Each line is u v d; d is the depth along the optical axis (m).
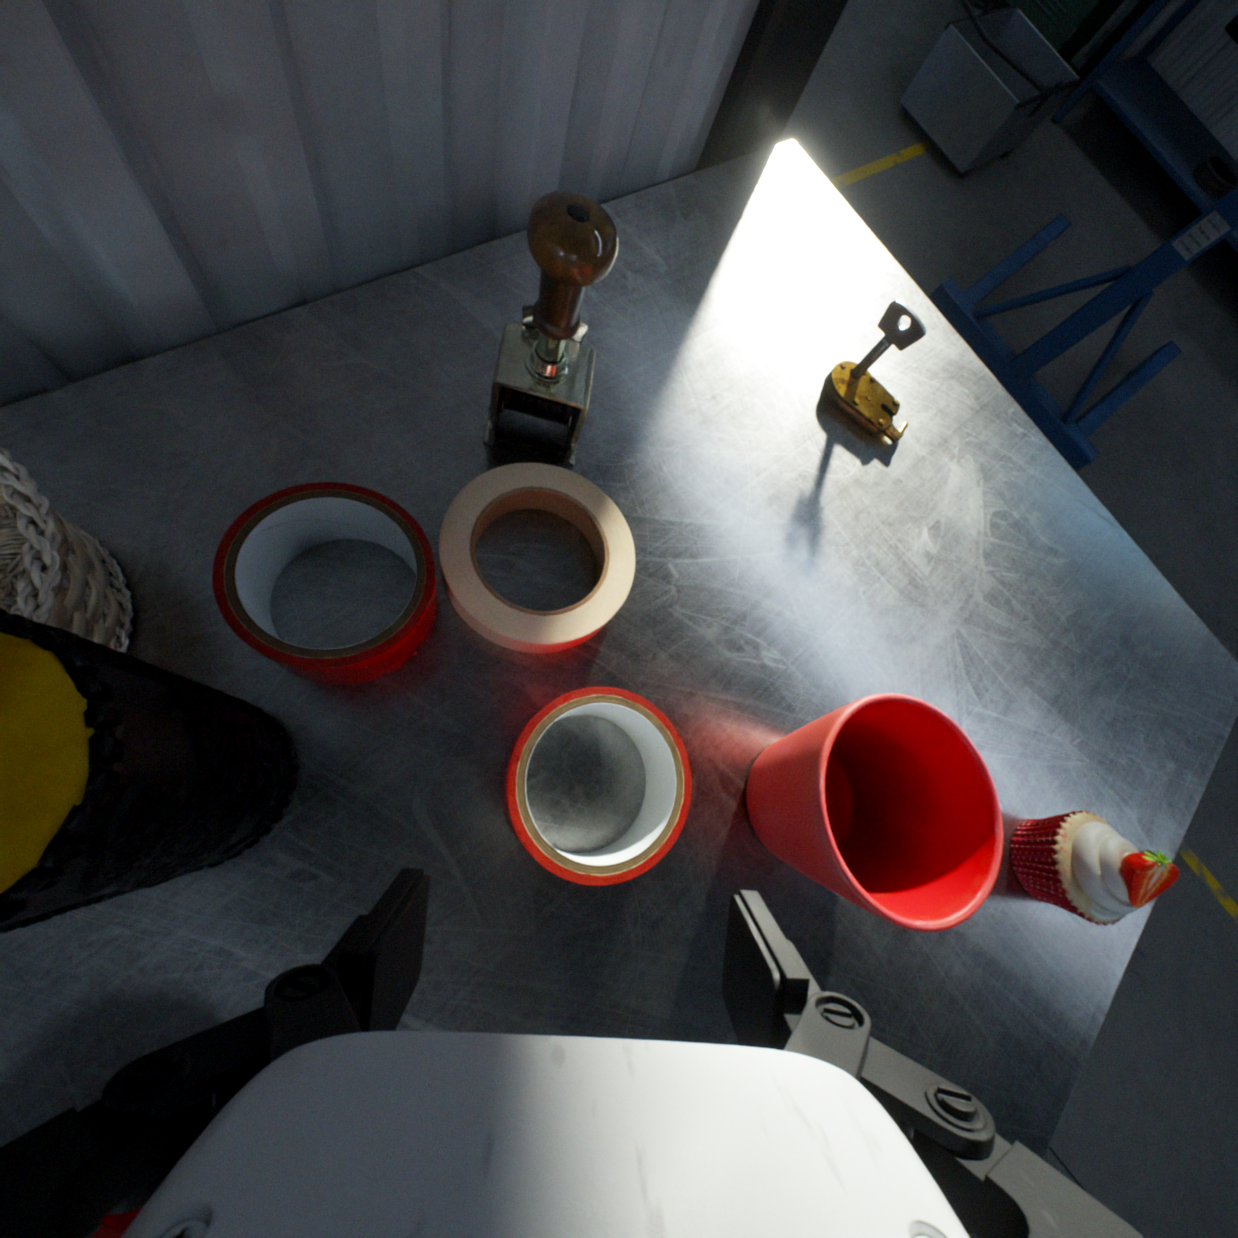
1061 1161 1.273
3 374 0.286
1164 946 1.533
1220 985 1.553
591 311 0.404
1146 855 0.321
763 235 0.486
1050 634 0.452
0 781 0.115
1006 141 2.350
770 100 0.488
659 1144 0.068
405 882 0.138
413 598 0.261
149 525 0.279
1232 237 2.586
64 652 0.125
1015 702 0.420
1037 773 0.407
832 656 0.381
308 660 0.240
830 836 0.237
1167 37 2.828
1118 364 2.332
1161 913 1.563
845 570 0.406
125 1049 0.224
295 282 0.352
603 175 0.449
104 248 0.259
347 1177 0.061
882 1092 0.098
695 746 0.333
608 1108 0.073
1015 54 2.398
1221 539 2.191
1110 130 2.991
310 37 0.261
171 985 0.233
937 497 0.458
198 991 0.235
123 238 0.260
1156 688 0.472
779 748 0.306
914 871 0.285
